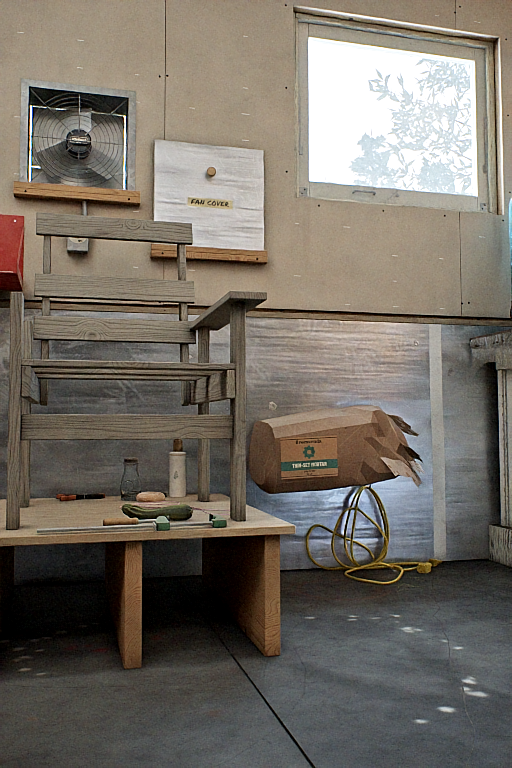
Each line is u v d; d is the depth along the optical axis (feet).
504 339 8.797
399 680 4.999
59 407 8.168
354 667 5.270
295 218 9.150
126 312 8.428
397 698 4.670
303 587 7.877
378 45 9.832
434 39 10.026
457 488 9.398
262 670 5.210
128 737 4.096
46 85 8.440
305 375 8.952
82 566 8.127
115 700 4.648
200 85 8.932
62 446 8.150
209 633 6.142
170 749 3.942
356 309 9.290
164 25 8.860
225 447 8.635
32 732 4.166
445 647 5.739
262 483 7.764
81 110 8.820
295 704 4.574
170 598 7.390
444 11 9.899
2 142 8.278
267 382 8.819
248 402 8.742
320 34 9.618
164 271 8.673
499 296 9.849
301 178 9.422
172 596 7.476
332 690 4.814
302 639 5.963
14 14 8.401
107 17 8.683
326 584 8.022
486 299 9.794
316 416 7.853
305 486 7.695
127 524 5.477
